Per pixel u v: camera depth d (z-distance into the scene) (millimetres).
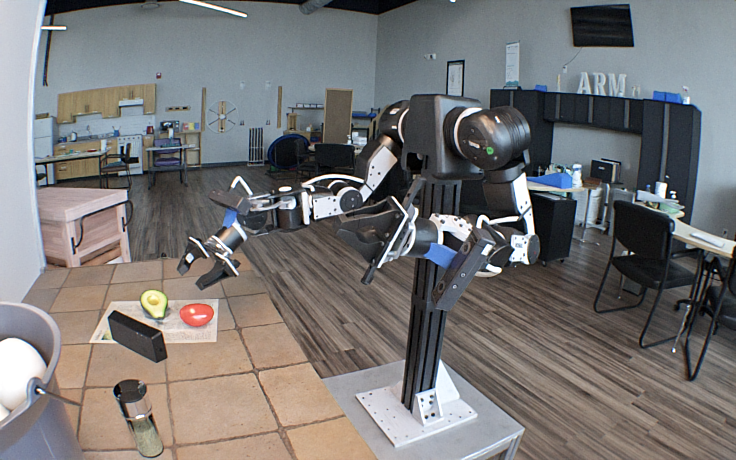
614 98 4424
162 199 5629
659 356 1911
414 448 851
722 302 1547
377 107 10746
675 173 3647
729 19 2660
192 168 8795
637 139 4477
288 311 2524
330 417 585
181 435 498
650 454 1173
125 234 1750
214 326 830
